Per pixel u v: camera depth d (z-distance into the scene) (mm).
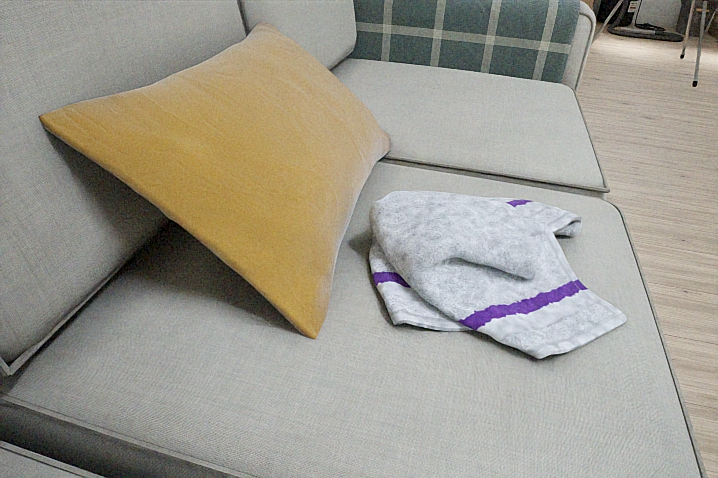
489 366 426
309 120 549
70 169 407
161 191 412
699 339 1068
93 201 430
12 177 359
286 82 564
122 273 516
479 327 446
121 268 523
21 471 340
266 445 365
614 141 1977
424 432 374
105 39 434
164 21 511
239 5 735
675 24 4168
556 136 871
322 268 482
